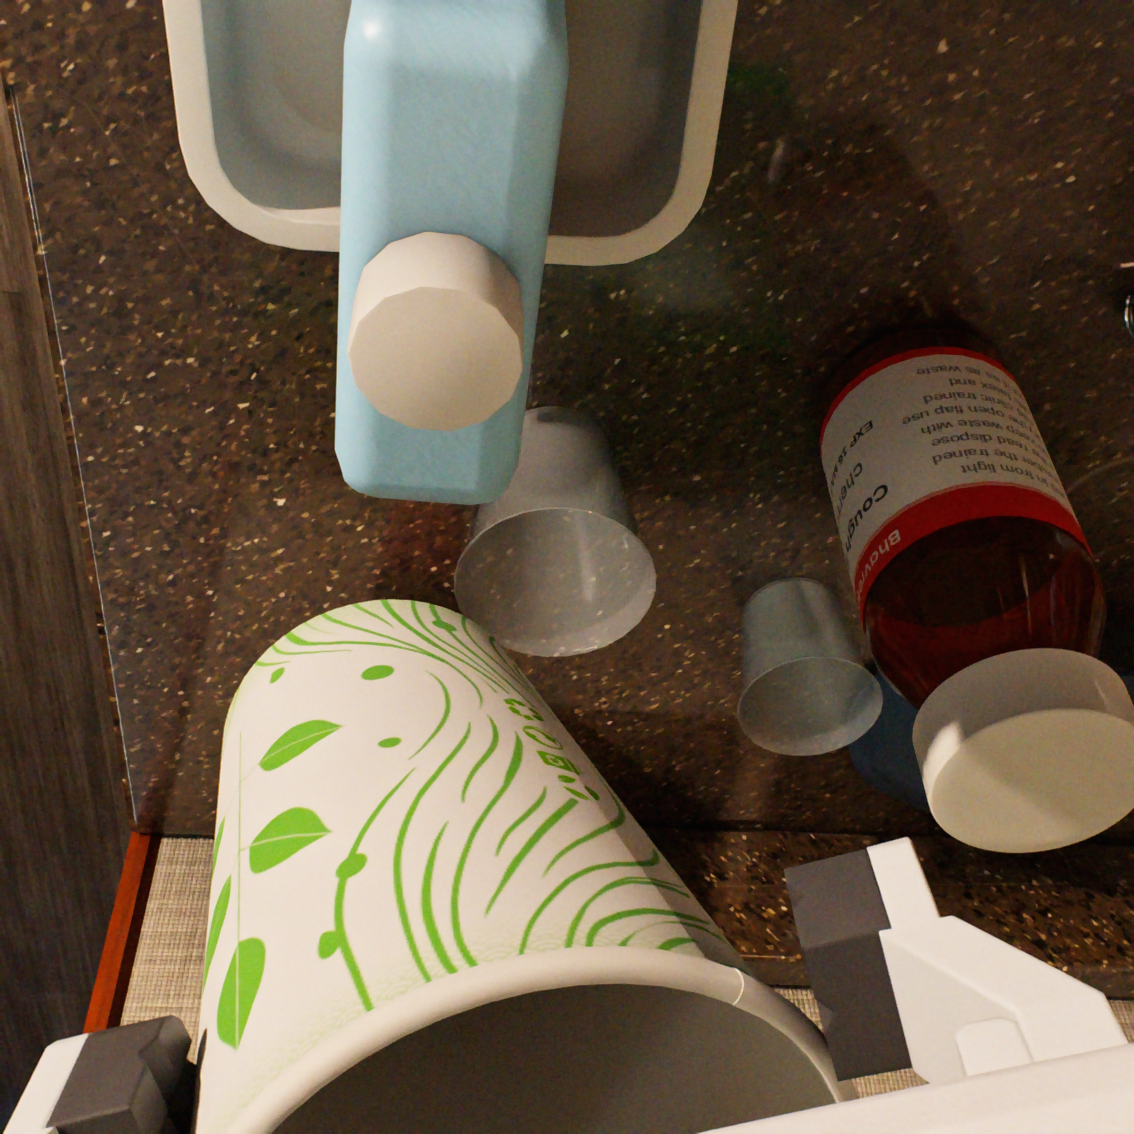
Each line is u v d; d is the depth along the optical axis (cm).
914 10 36.5
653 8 35.9
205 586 48.1
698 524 47.1
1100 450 45.7
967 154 39.0
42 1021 228.7
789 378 43.5
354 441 26.0
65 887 207.1
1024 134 38.7
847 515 39.8
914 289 41.7
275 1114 14.7
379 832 18.1
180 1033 17.8
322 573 47.9
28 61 36.6
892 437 39.4
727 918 54.2
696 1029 20.9
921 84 37.7
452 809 18.3
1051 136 38.8
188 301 41.1
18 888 206.8
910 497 37.6
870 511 38.6
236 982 17.5
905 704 50.9
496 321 22.4
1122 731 32.6
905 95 37.9
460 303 22.2
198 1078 17.5
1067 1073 11.9
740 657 51.2
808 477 46.0
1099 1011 13.3
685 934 16.8
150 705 51.7
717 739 54.0
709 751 54.4
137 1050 17.0
